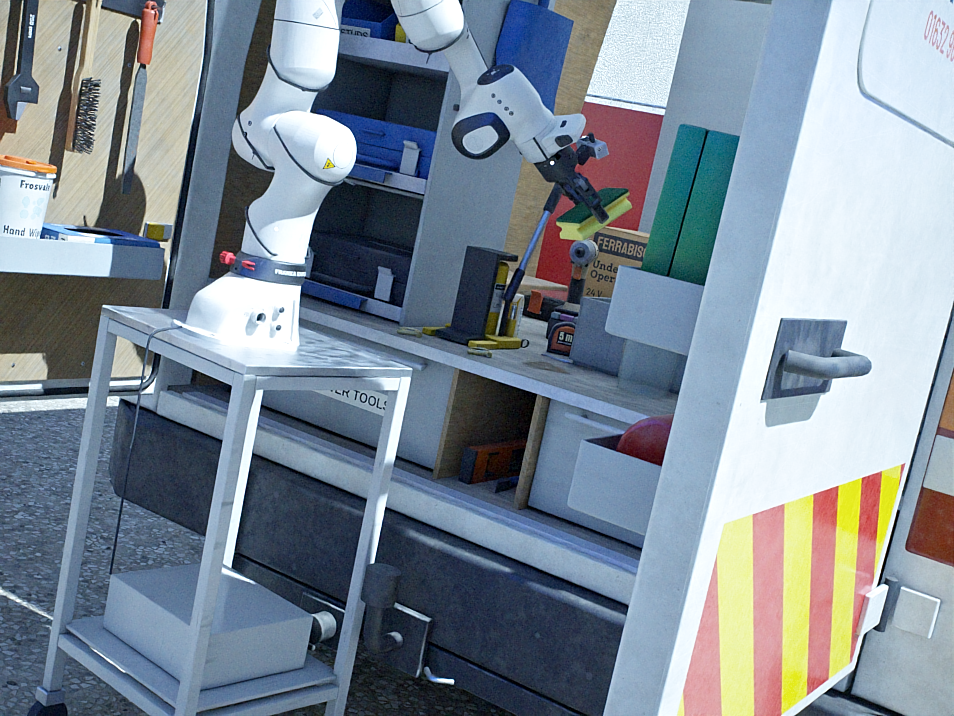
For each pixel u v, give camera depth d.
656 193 4.085
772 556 1.370
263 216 2.117
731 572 1.267
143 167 2.463
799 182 1.112
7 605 2.836
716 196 1.265
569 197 2.455
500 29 2.667
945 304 1.742
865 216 1.330
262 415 2.667
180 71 2.476
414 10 2.177
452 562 2.261
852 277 1.349
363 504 2.413
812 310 1.265
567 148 2.349
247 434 2.479
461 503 2.335
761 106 1.140
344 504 2.399
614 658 2.091
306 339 2.283
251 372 1.946
